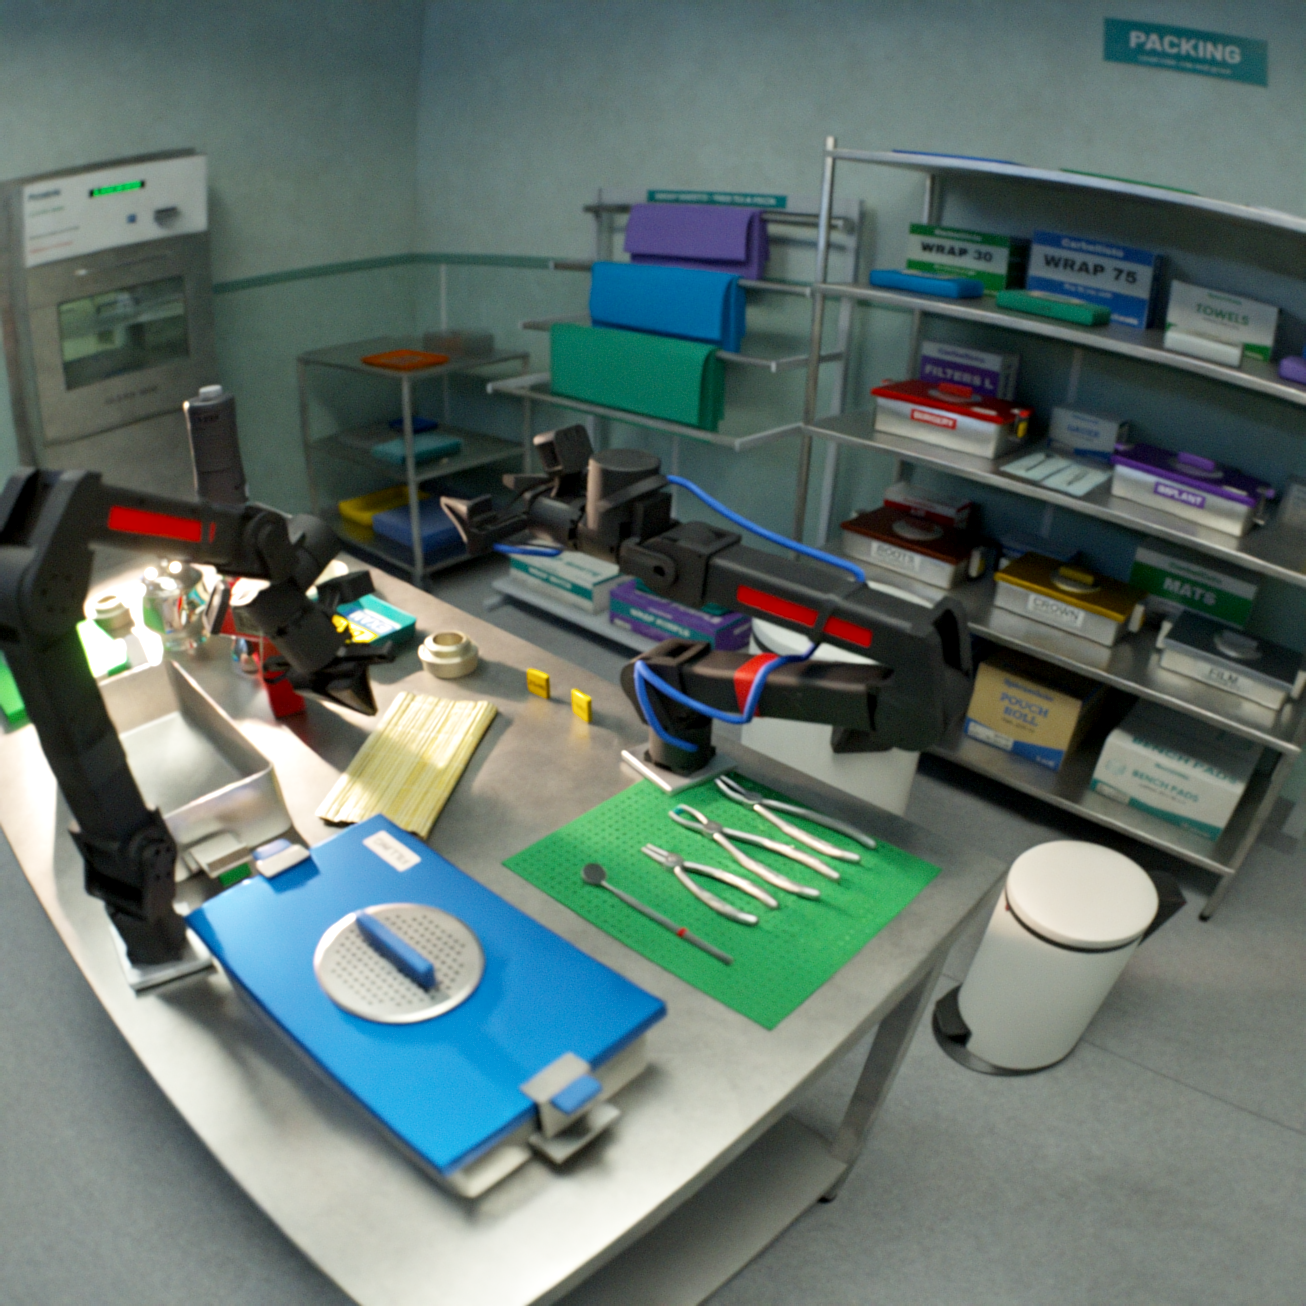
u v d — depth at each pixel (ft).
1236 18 4.401
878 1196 4.292
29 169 6.664
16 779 2.862
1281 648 5.985
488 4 8.515
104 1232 3.415
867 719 2.616
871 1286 3.748
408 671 3.717
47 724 1.783
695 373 7.601
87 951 2.210
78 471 1.653
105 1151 3.934
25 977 4.993
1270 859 6.799
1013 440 6.466
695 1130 1.947
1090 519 7.287
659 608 8.745
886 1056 3.334
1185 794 6.217
